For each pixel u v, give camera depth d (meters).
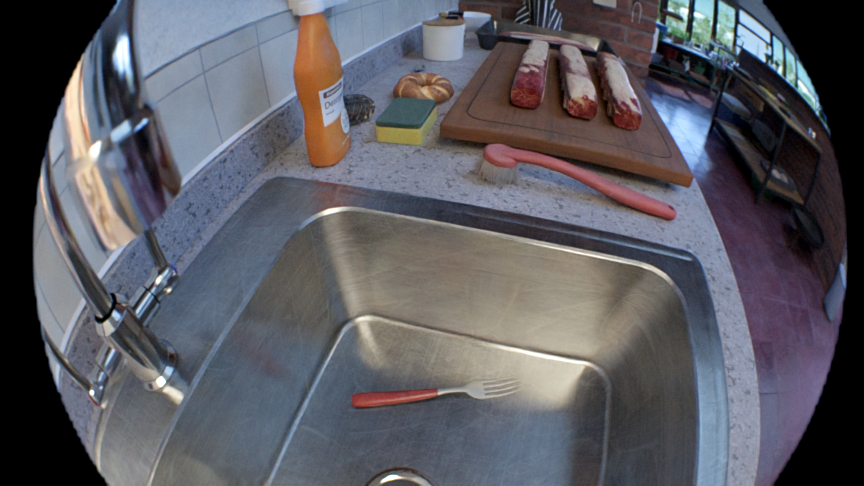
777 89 1.987
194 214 0.340
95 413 0.179
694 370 0.238
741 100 2.883
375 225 0.387
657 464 0.233
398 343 0.461
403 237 0.387
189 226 0.335
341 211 0.382
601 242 0.344
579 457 0.345
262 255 0.330
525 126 0.439
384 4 0.664
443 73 0.718
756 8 2.798
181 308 0.279
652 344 0.331
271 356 0.332
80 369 0.177
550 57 0.724
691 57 4.446
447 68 0.746
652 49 1.172
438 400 0.405
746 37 3.609
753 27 3.320
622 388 0.372
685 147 2.511
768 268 1.517
